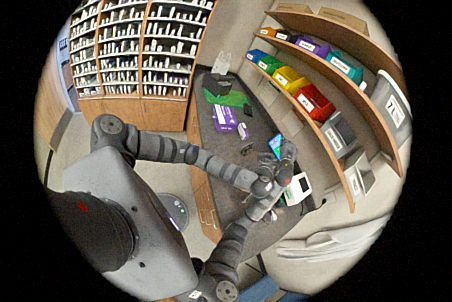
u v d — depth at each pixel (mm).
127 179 89
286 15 383
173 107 1156
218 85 812
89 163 66
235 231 251
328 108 349
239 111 877
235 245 174
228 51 1137
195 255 602
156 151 237
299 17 310
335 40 243
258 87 1044
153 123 1242
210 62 1208
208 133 614
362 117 237
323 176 442
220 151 563
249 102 1058
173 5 462
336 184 340
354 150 280
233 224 280
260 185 241
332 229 231
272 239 307
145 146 213
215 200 390
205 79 879
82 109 593
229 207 386
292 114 701
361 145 240
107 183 70
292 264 296
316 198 442
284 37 437
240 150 615
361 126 245
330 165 413
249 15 778
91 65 425
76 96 887
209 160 325
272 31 525
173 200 818
